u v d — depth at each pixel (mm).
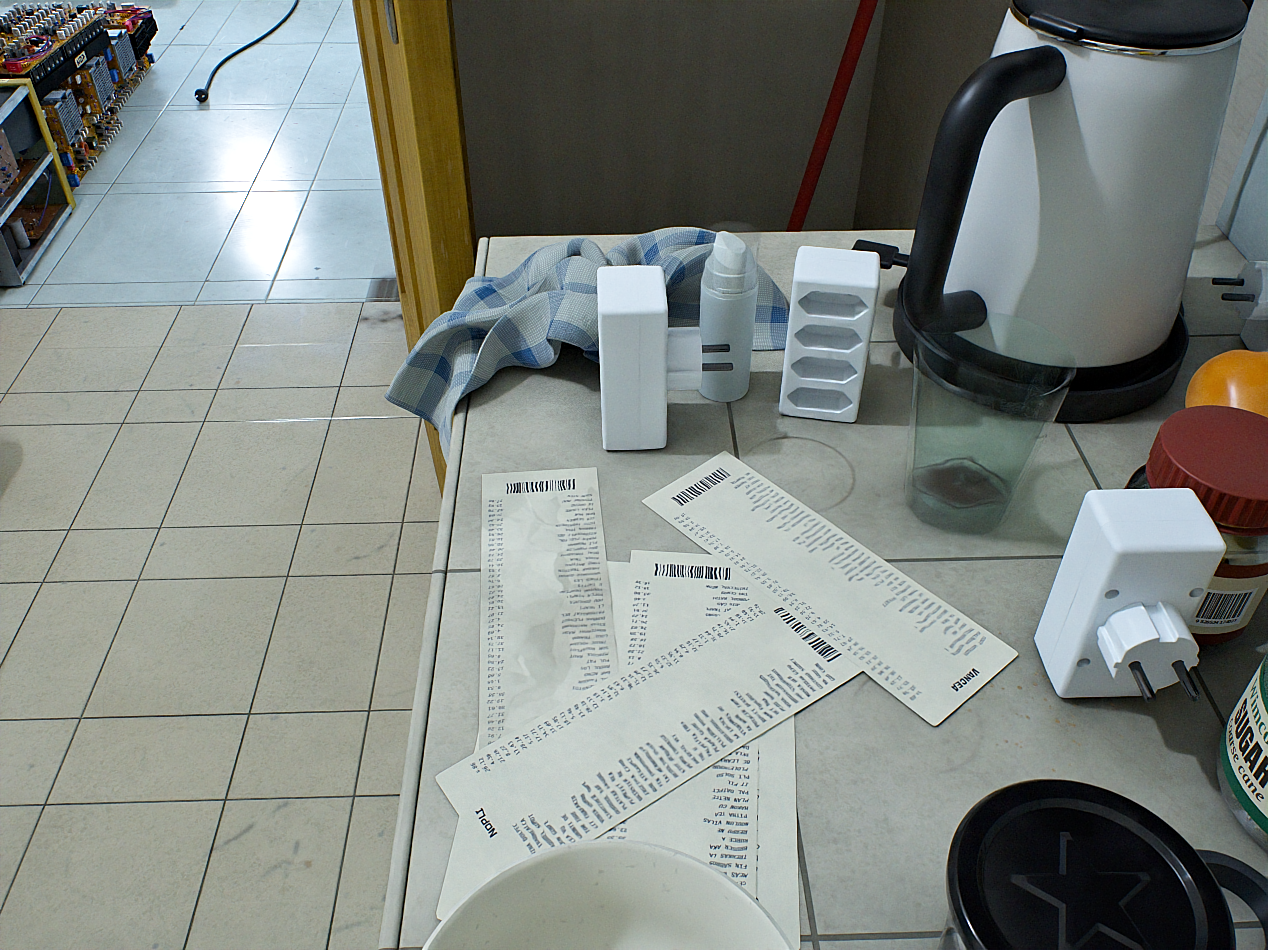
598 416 700
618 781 497
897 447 676
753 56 1957
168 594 1792
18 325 2385
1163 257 646
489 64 1953
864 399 713
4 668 1679
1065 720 524
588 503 638
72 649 1706
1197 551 465
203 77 3424
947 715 525
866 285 627
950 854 380
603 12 1900
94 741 1579
